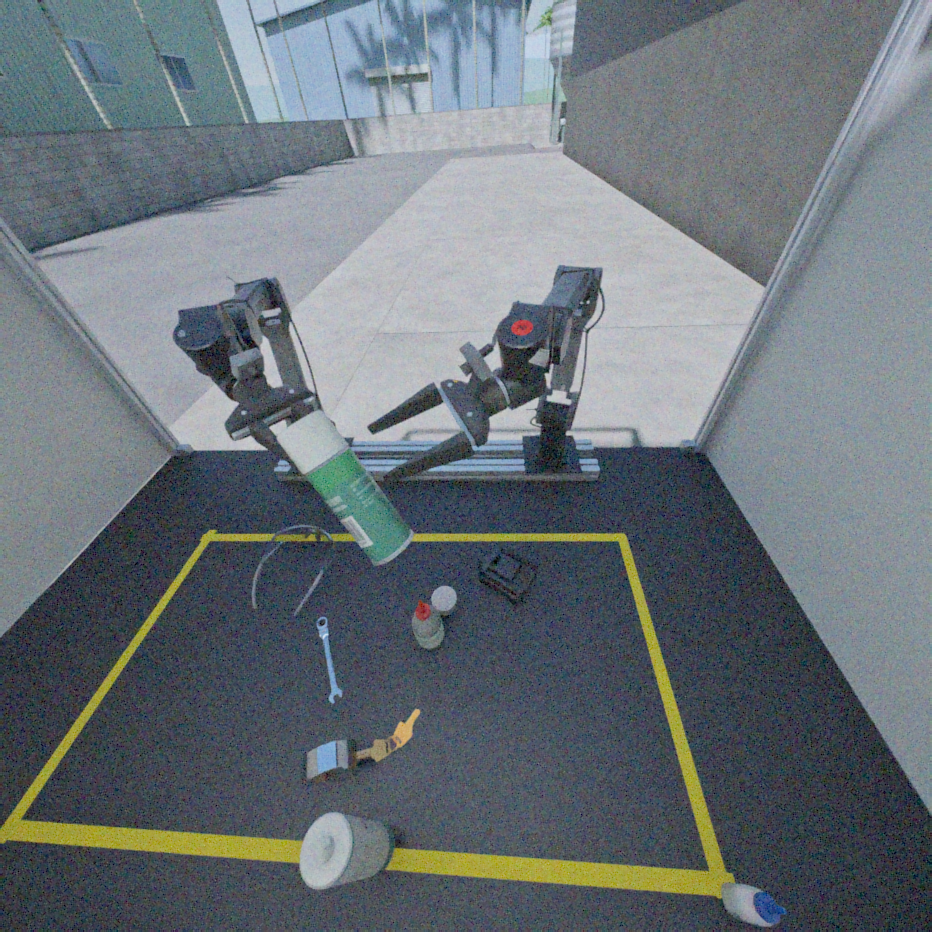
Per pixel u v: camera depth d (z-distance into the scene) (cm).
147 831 49.9
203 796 52.2
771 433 73.5
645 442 228.6
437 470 92.2
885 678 52.2
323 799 51.3
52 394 79.7
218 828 49.7
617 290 416.9
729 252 459.2
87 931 43.9
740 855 45.3
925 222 47.0
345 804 50.8
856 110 52.9
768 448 74.3
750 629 64.3
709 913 42.2
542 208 785.5
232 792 52.4
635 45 778.5
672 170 611.0
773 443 73.0
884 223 51.9
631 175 801.1
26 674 65.7
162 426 102.8
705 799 49.1
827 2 322.3
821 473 62.3
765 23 397.5
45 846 49.4
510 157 1701.7
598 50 1070.5
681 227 580.5
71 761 56.1
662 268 462.5
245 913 44.2
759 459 76.9
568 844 46.8
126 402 95.0
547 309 41.1
